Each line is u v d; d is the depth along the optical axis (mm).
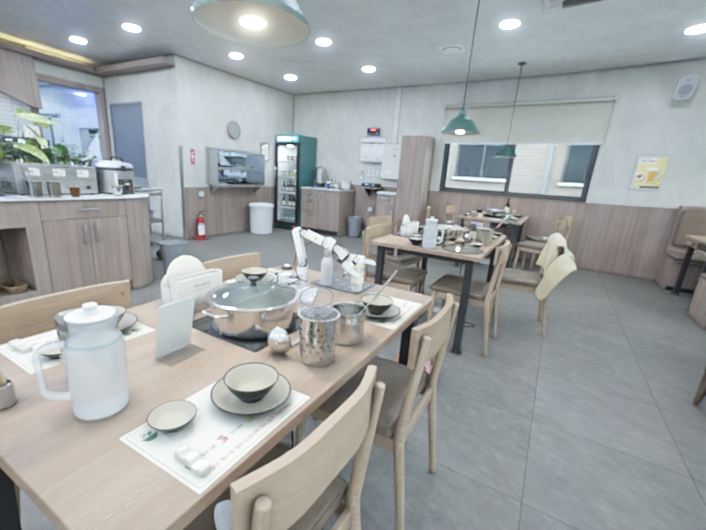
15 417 690
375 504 1373
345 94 6947
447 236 2938
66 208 2922
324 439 594
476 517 1347
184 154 5673
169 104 5519
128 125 6186
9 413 700
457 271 4932
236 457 618
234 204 6753
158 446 633
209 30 1001
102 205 3145
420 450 1657
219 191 6398
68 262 3008
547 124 5348
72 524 497
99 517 507
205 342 1015
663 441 1834
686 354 2828
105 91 6313
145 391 783
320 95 7232
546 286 2814
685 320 3576
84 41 4981
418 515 1340
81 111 6841
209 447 637
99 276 3237
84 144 7127
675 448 1794
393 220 6490
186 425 687
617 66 4796
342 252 1348
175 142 5622
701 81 4512
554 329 3140
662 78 4666
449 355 2567
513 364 2491
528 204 5703
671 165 4774
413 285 2881
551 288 2782
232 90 6214
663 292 4516
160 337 899
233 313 1019
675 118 4675
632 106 4851
